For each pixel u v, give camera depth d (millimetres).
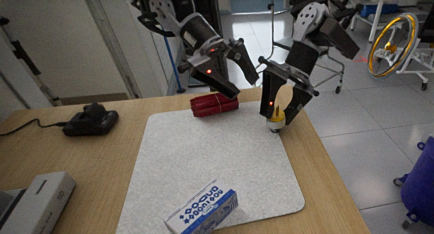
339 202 364
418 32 1989
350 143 1585
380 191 1288
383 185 1319
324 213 350
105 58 1502
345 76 2344
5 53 555
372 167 1422
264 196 367
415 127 1726
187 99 587
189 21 410
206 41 417
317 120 1778
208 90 2103
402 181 1249
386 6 3182
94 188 379
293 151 449
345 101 1987
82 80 1558
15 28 1308
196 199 320
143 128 498
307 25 413
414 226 1133
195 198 322
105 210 349
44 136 475
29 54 1403
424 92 2121
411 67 2529
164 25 429
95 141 465
